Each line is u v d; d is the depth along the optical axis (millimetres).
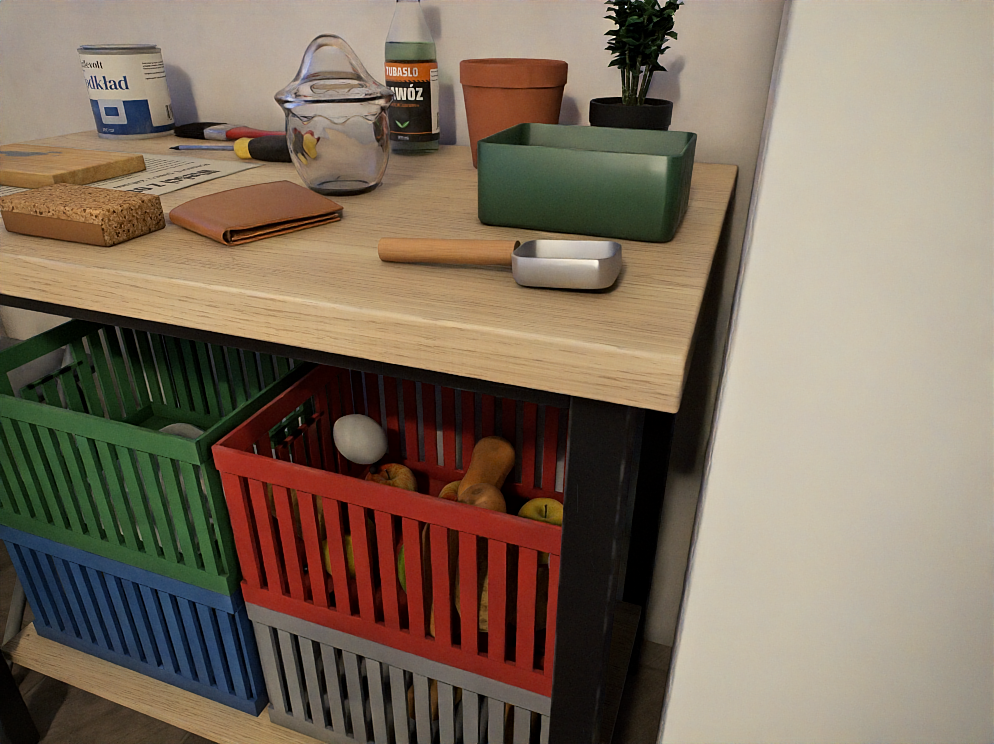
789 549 246
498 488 869
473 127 799
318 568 752
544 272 455
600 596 510
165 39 1083
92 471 819
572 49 887
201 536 801
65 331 1008
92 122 1202
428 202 680
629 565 1102
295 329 460
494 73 745
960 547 224
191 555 824
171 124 1035
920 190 185
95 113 992
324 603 775
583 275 446
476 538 653
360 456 922
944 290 194
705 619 273
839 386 215
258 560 792
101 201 555
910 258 193
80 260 515
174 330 548
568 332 405
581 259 443
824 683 266
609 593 507
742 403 229
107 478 815
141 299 498
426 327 424
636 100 796
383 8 947
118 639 973
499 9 896
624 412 436
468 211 650
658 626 1255
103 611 954
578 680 556
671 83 865
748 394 227
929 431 212
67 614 993
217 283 474
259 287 468
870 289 200
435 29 935
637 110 721
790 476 234
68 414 787
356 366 500
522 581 656
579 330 408
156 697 961
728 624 270
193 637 902
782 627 262
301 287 468
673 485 1116
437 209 656
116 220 543
